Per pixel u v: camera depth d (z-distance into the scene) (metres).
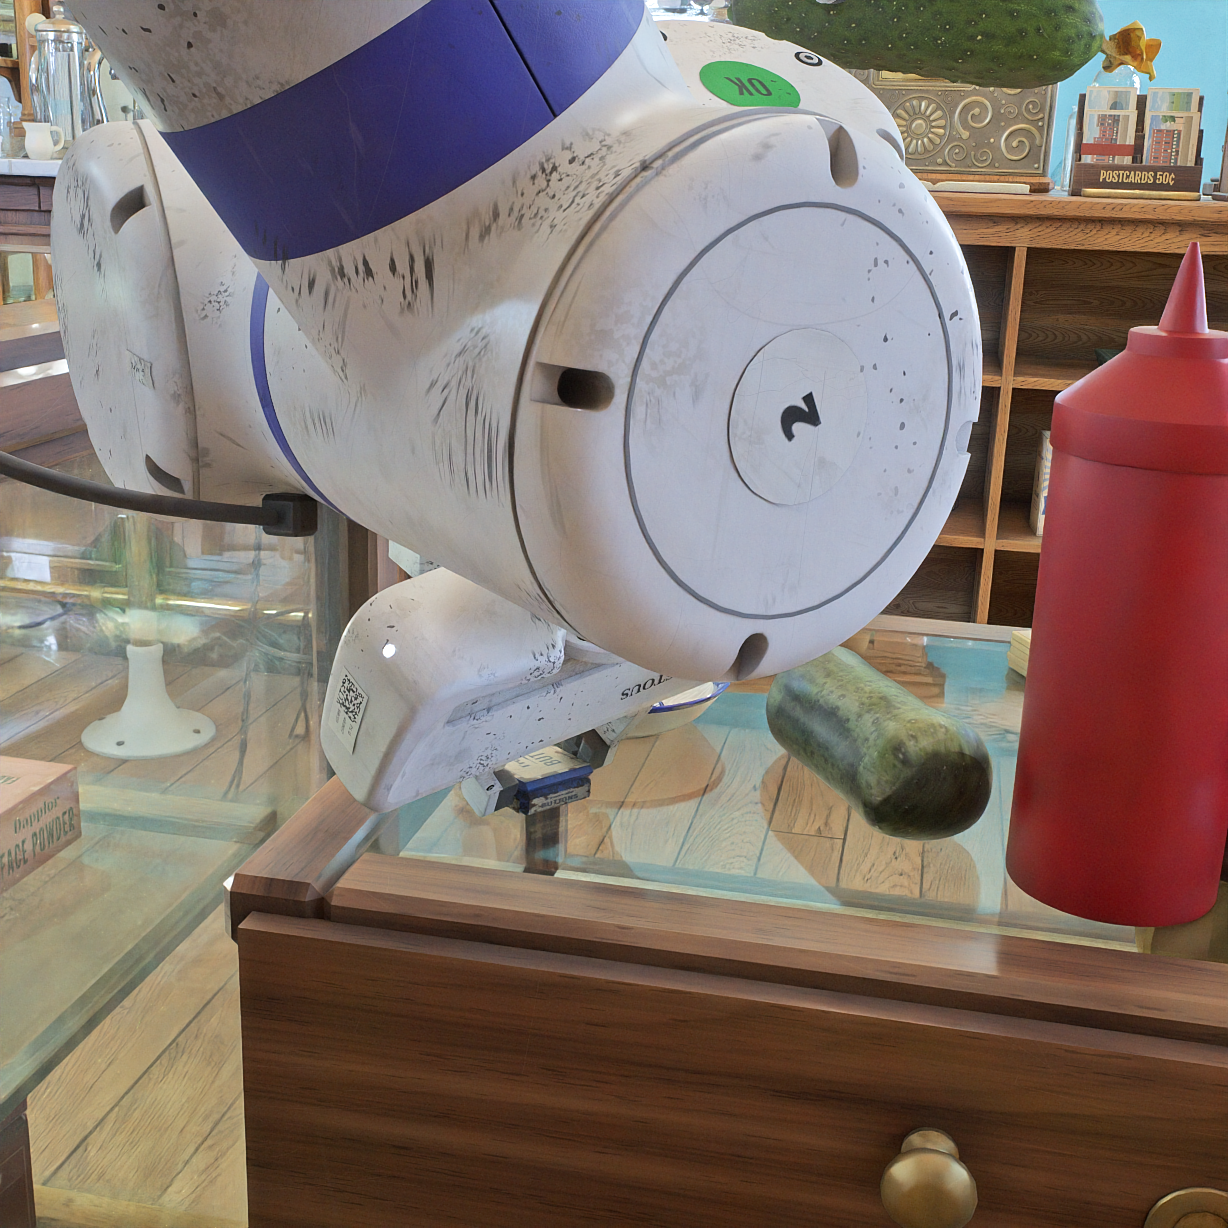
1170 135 2.836
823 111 0.441
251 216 0.262
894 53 0.591
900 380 0.272
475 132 0.246
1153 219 2.720
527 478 0.245
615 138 0.252
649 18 0.273
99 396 0.400
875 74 3.083
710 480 0.255
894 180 0.262
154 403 0.361
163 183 0.354
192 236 0.351
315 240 0.259
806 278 0.255
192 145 0.257
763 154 0.246
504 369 0.245
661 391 0.245
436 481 0.274
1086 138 2.869
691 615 0.260
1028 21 0.575
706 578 0.260
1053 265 3.161
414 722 0.519
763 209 0.247
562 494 0.244
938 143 3.092
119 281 0.362
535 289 0.242
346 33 0.235
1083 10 0.580
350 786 0.554
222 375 0.351
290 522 0.375
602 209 0.239
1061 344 3.199
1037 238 2.796
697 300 0.245
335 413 0.305
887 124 0.445
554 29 0.248
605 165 0.248
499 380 0.246
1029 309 3.194
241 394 0.351
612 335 0.238
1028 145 3.057
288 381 0.322
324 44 0.235
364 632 0.534
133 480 0.389
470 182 0.250
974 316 0.280
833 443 0.267
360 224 0.254
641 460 0.247
